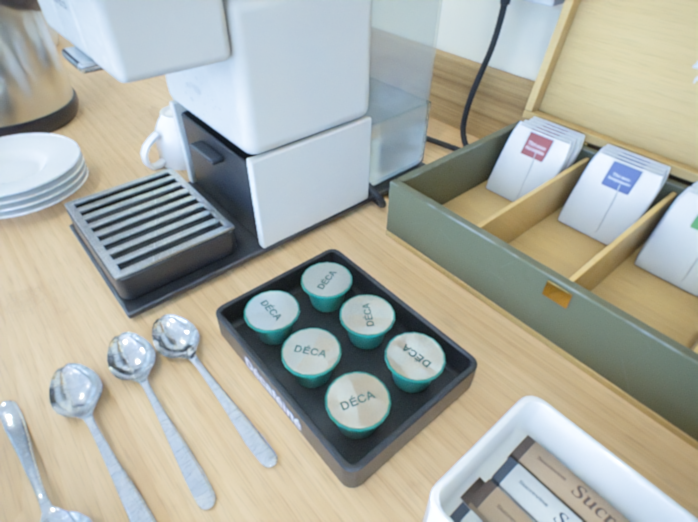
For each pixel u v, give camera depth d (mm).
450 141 564
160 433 275
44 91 536
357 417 255
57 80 552
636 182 386
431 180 412
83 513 242
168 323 331
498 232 377
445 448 271
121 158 519
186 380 303
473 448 230
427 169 400
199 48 265
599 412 291
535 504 233
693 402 262
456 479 226
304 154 360
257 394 296
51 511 232
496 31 457
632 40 401
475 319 347
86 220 370
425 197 367
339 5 311
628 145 421
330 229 427
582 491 238
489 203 453
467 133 580
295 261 393
